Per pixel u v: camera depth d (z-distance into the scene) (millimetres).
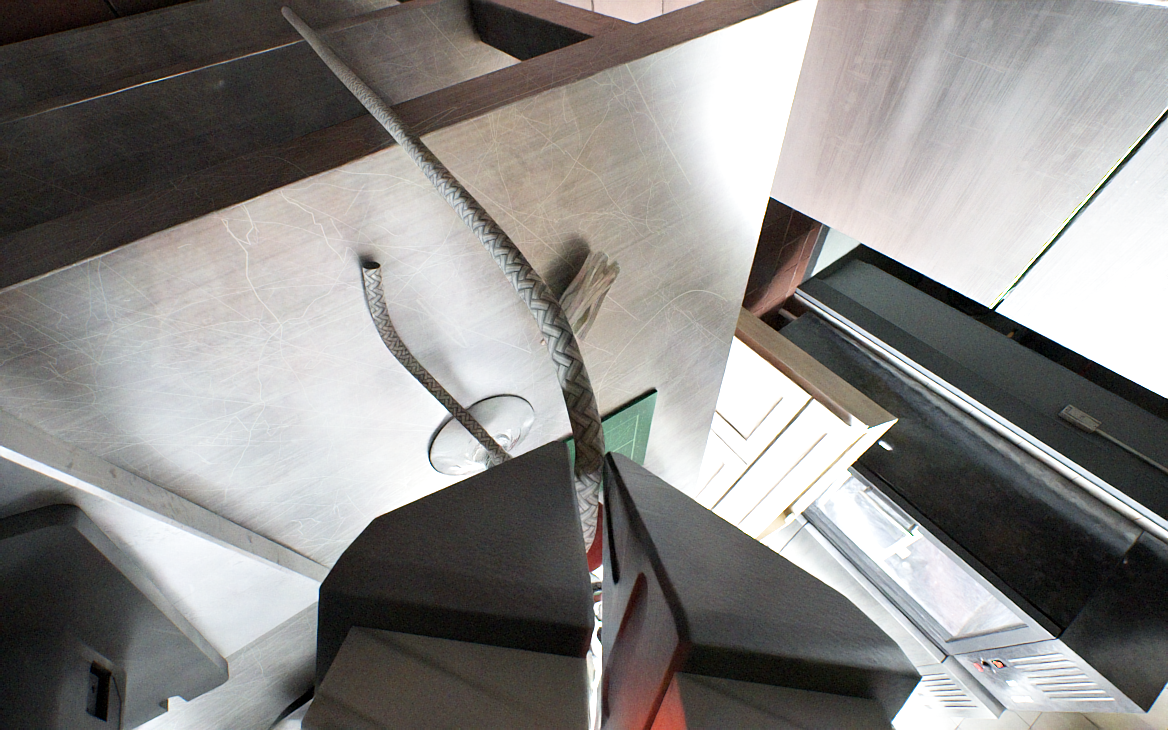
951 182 964
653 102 197
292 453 208
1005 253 945
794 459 1378
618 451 418
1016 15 763
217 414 175
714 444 1566
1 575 142
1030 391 2058
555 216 207
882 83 982
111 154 340
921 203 1036
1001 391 1985
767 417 1438
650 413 404
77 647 173
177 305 144
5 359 128
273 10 559
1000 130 854
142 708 225
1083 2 696
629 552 66
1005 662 1731
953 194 972
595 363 306
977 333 2296
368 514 270
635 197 228
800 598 53
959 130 908
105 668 187
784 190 1339
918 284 4060
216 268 144
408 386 223
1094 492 1748
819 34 1042
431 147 157
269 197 140
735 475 1507
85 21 605
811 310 2523
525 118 169
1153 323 807
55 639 164
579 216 215
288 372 181
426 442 258
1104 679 1408
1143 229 760
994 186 904
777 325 2746
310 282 163
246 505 213
